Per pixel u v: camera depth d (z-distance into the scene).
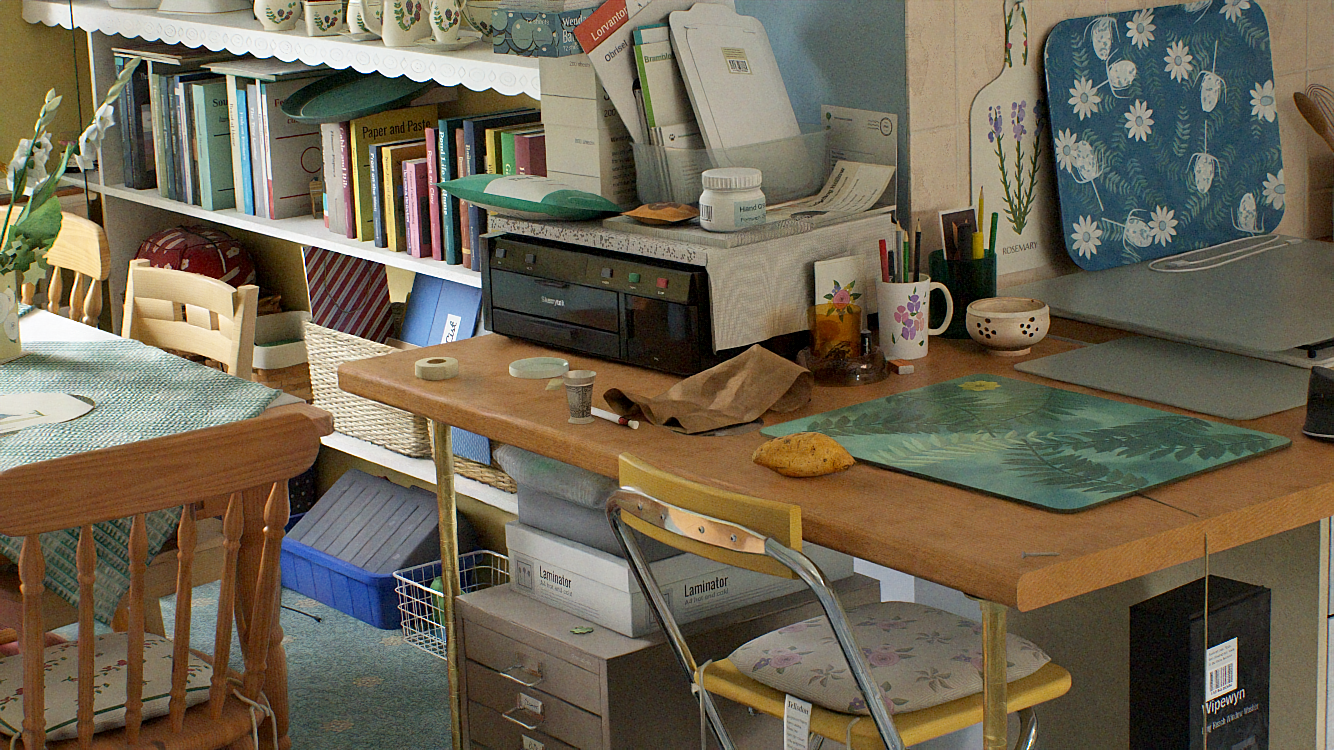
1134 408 3.378
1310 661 3.636
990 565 2.814
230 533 3.646
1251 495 3.019
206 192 5.741
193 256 5.974
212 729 3.737
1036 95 3.955
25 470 3.437
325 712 5.076
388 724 5.003
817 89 3.966
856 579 3.812
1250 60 4.209
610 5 3.832
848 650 3.007
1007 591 2.790
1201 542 2.941
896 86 3.831
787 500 3.069
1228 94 4.181
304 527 5.799
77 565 3.530
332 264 5.579
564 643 3.602
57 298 5.209
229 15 5.716
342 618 5.605
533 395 3.585
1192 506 2.987
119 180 6.135
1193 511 2.969
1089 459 3.161
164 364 4.475
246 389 4.277
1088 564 2.837
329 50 5.193
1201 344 3.704
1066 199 3.979
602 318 3.721
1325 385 3.217
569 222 3.832
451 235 5.064
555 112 3.915
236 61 5.701
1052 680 3.266
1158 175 4.093
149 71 5.898
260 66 5.584
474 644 3.786
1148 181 4.080
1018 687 3.247
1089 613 3.954
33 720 3.599
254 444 3.620
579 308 3.753
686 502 3.089
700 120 3.832
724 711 3.669
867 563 4.060
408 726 4.990
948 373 3.617
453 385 3.655
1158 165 4.092
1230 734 3.492
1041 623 4.038
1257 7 4.196
